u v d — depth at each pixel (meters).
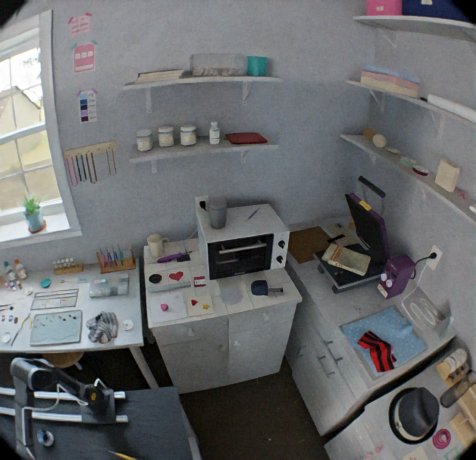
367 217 1.107
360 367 0.934
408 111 1.160
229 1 0.954
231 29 1.041
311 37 1.141
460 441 0.590
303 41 1.147
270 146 1.198
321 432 1.270
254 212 1.394
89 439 0.659
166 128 1.120
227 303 1.223
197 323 1.151
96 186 1.277
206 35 1.032
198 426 1.411
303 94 1.316
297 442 1.317
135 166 1.290
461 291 0.990
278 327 1.368
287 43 1.139
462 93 0.797
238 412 1.507
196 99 1.198
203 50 1.071
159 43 0.996
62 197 1.231
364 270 1.234
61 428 0.662
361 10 1.078
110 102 1.081
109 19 0.853
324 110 1.395
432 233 1.166
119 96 1.080
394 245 1.464
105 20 0.849
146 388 1.604
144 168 1.310
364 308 1.186
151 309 1.165
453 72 0.799
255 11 1.009
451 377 0.844
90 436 0.670
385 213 1.508
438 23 0.610
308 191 1.663
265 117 1.339
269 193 1.595
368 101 1.423
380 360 0.927
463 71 0.743
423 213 1.212
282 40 1.125
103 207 1.350
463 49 0.687
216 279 1.346
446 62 0.813
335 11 1.068
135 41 0.957
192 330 1.183
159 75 0.916
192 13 0.951
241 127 1.337
